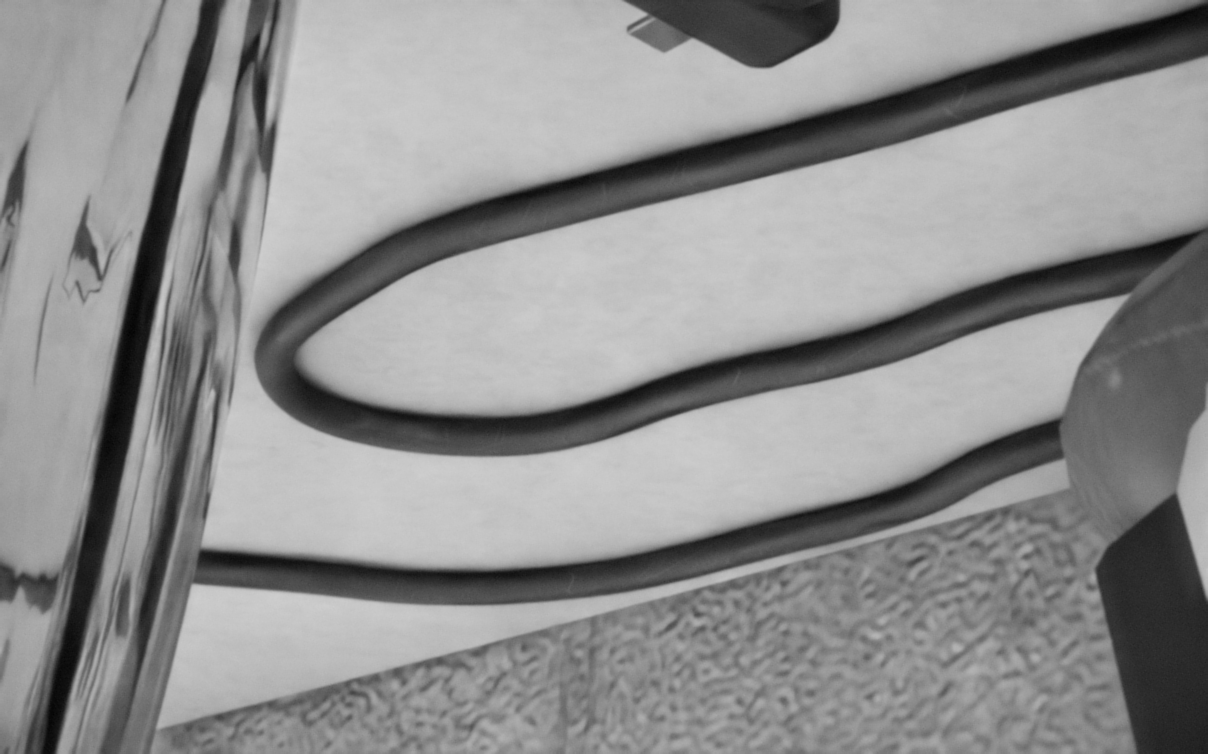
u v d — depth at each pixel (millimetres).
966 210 440
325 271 466
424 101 421
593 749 594
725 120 422
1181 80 407
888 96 414
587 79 414
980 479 508
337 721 642
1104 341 68
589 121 424
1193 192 433
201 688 629
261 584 562
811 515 534
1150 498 66
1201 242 68
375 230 454
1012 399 494
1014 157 427
